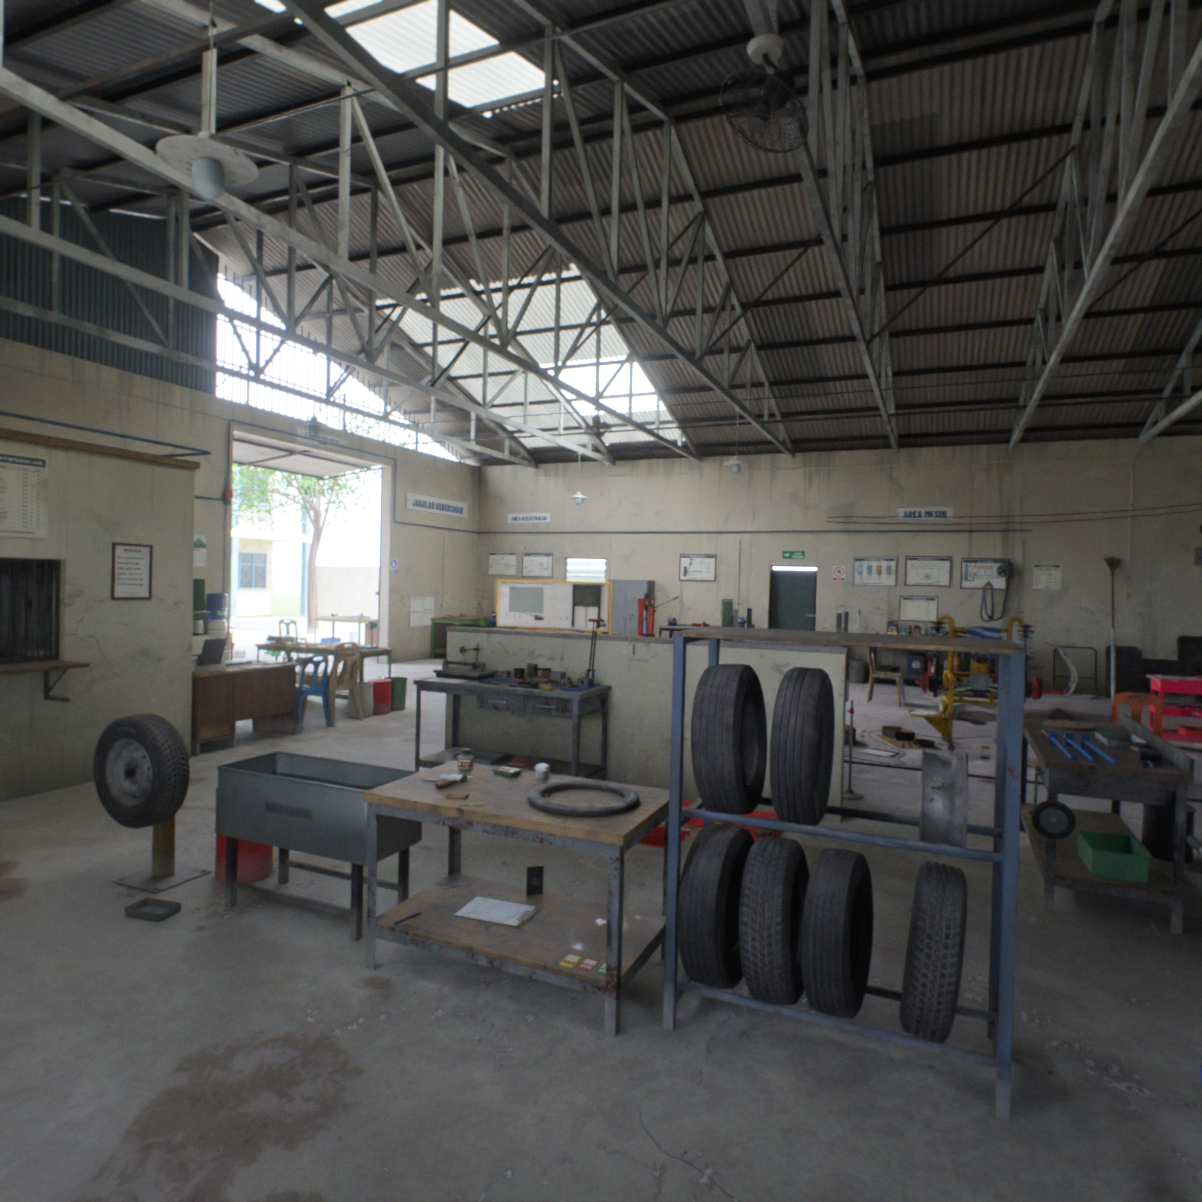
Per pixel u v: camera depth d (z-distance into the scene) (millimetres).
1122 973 3436
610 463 16058
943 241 9138
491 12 5601
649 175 8779
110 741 4087
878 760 7595
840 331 11080
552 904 3538
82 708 6040
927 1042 2642
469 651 6782
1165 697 12181
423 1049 2754
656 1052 2771
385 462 14658
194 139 2863
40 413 9052
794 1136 2364
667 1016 2909
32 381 8962
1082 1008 3137
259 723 8306
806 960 2681
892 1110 2494
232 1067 2627
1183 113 3957
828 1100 2534
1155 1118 2487
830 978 2645
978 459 13546
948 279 9686
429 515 15962
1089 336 10437
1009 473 13355
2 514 5478
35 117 5835
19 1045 2719
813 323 10986
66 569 5898
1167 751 4189
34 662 5733
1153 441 12524
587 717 6329
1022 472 13275
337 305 12195
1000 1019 2461
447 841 4941
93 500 6070
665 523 15867
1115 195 8117
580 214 9479
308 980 3203
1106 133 5763
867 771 7100
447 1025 2906
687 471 15672
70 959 3327
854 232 6757
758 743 3203
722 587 15396
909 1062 2749
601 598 14177
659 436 13270
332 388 11144
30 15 5084
